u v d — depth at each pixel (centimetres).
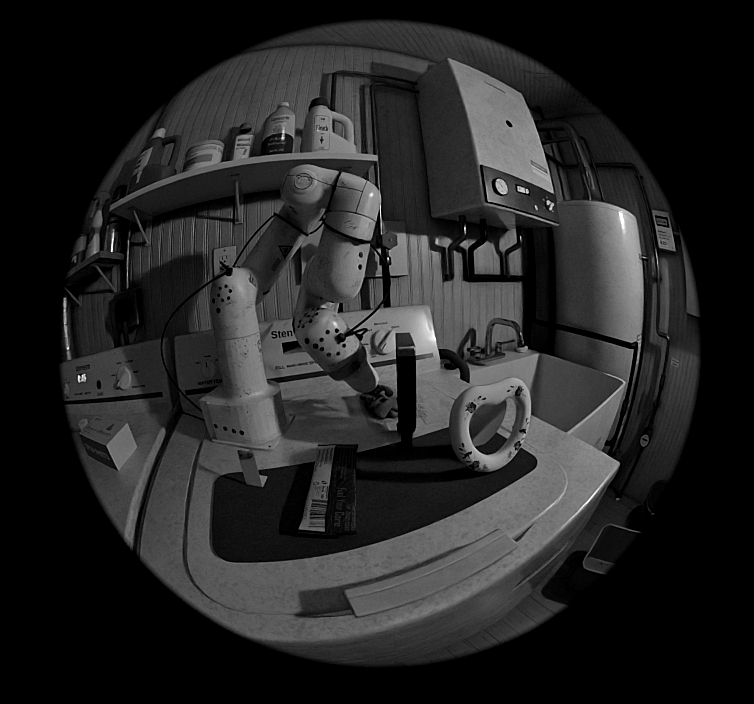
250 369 42.3
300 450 41.9
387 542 24.0
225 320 39.0
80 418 35.3
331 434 46.8
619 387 62.9
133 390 49.2
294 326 49.0
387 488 32.7
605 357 81.7
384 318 74.2
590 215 73.5
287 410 55.8
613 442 73.5
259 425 42.0
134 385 49.6
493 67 65.6
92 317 49.7
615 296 74.7
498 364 96.8
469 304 102.0
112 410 45.0
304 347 43.4
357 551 22.8
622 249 68.3
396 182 82.7
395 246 85.1
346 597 15.0
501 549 18.4
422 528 25.7
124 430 32.1
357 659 17.5
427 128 76.8
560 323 102.9
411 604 15.8
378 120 74.9
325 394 65.5
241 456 31.1
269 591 15.8
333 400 60.4
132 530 15.9
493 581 16.9
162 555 14.6
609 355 80.4
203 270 67.1
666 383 74.3
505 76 71.2
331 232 40.2
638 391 95.9
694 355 51.0
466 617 20.9
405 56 68.3
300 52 52.9
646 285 79.2
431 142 77.4
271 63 51.1
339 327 43.7
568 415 91.6
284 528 25.1
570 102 68.7
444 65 53.5
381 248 79.3
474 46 49.9
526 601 56.9
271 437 43.7
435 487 32.1
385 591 15.7
